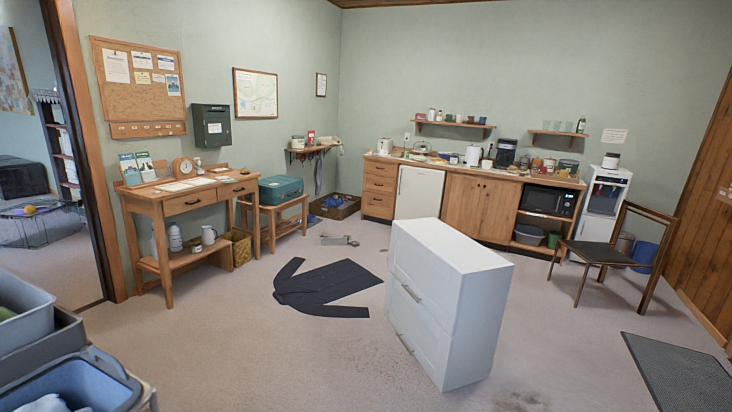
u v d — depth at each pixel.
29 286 0.781
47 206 3.188
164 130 2.453
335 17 4.232
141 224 2.450
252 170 3.391
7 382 0.662
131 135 2.252
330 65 4.336
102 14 1.998
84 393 0.753
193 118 2.658
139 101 2.265
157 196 2.111
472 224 3.747
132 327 2.172
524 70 3.640
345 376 1.901
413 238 2.008
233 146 3.104
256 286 2.725
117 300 2.381
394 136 4.471
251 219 3.517
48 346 0.712
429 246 1.884
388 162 3.989
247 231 3.116
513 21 3.568
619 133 3.426
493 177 3.520
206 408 1.655
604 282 3.201
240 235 3.135
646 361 2.182
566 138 3.637
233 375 1.857
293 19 3.526
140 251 2.483
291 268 3.032
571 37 3.393
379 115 4.485
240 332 2.191
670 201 3.396
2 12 3.972
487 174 3.515
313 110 4.176
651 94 3.245
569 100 3.537
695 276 2.873
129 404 0.630
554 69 3.523
